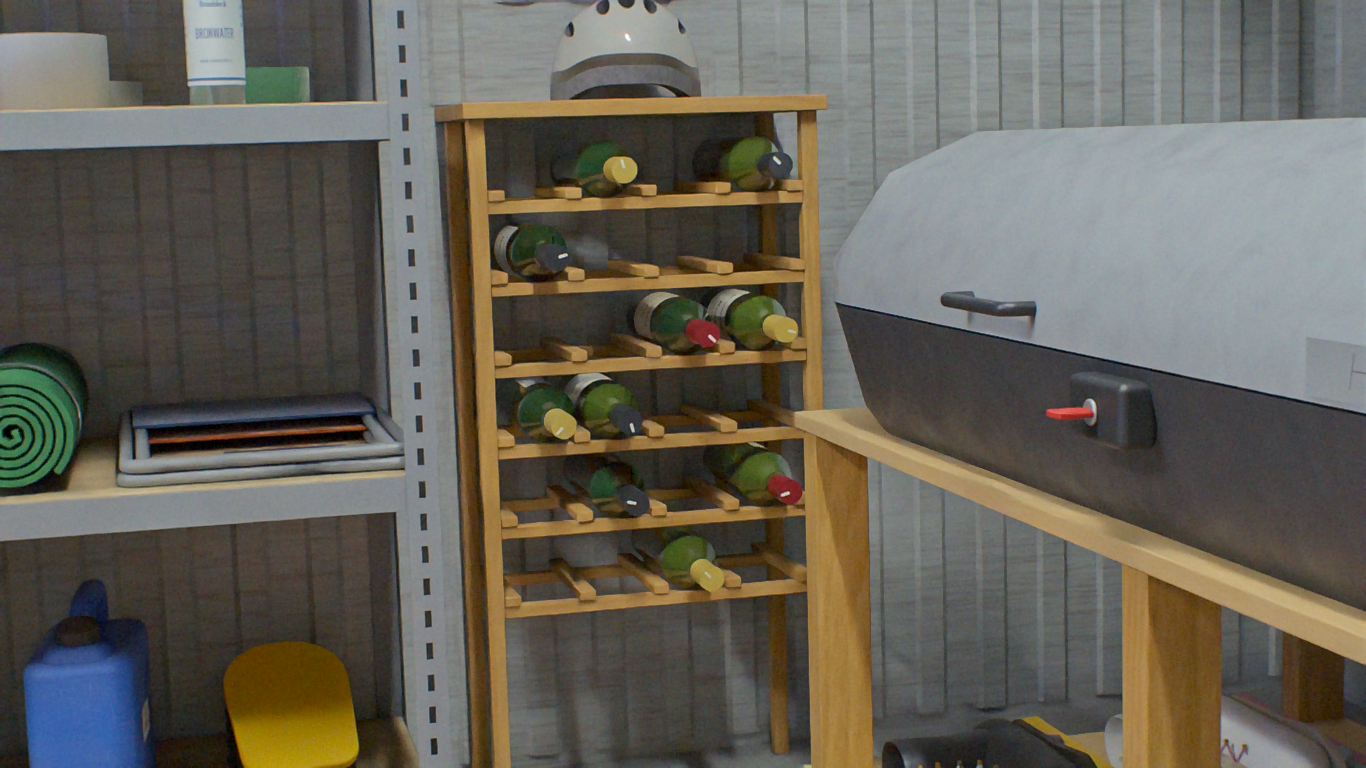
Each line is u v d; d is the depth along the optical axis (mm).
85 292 2634
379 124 2221
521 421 2567
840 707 2505
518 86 2759
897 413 2208
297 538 2747
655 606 2891
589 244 2802
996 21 2922
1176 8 2994
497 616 2575
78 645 2329
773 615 2875
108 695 2320
